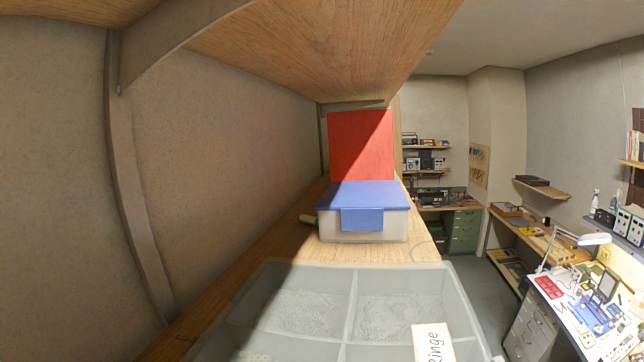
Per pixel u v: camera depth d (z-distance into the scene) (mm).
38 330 55
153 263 165
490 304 1851
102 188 131
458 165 3280
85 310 99
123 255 145
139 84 159
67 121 97
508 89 2171
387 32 205
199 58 235
